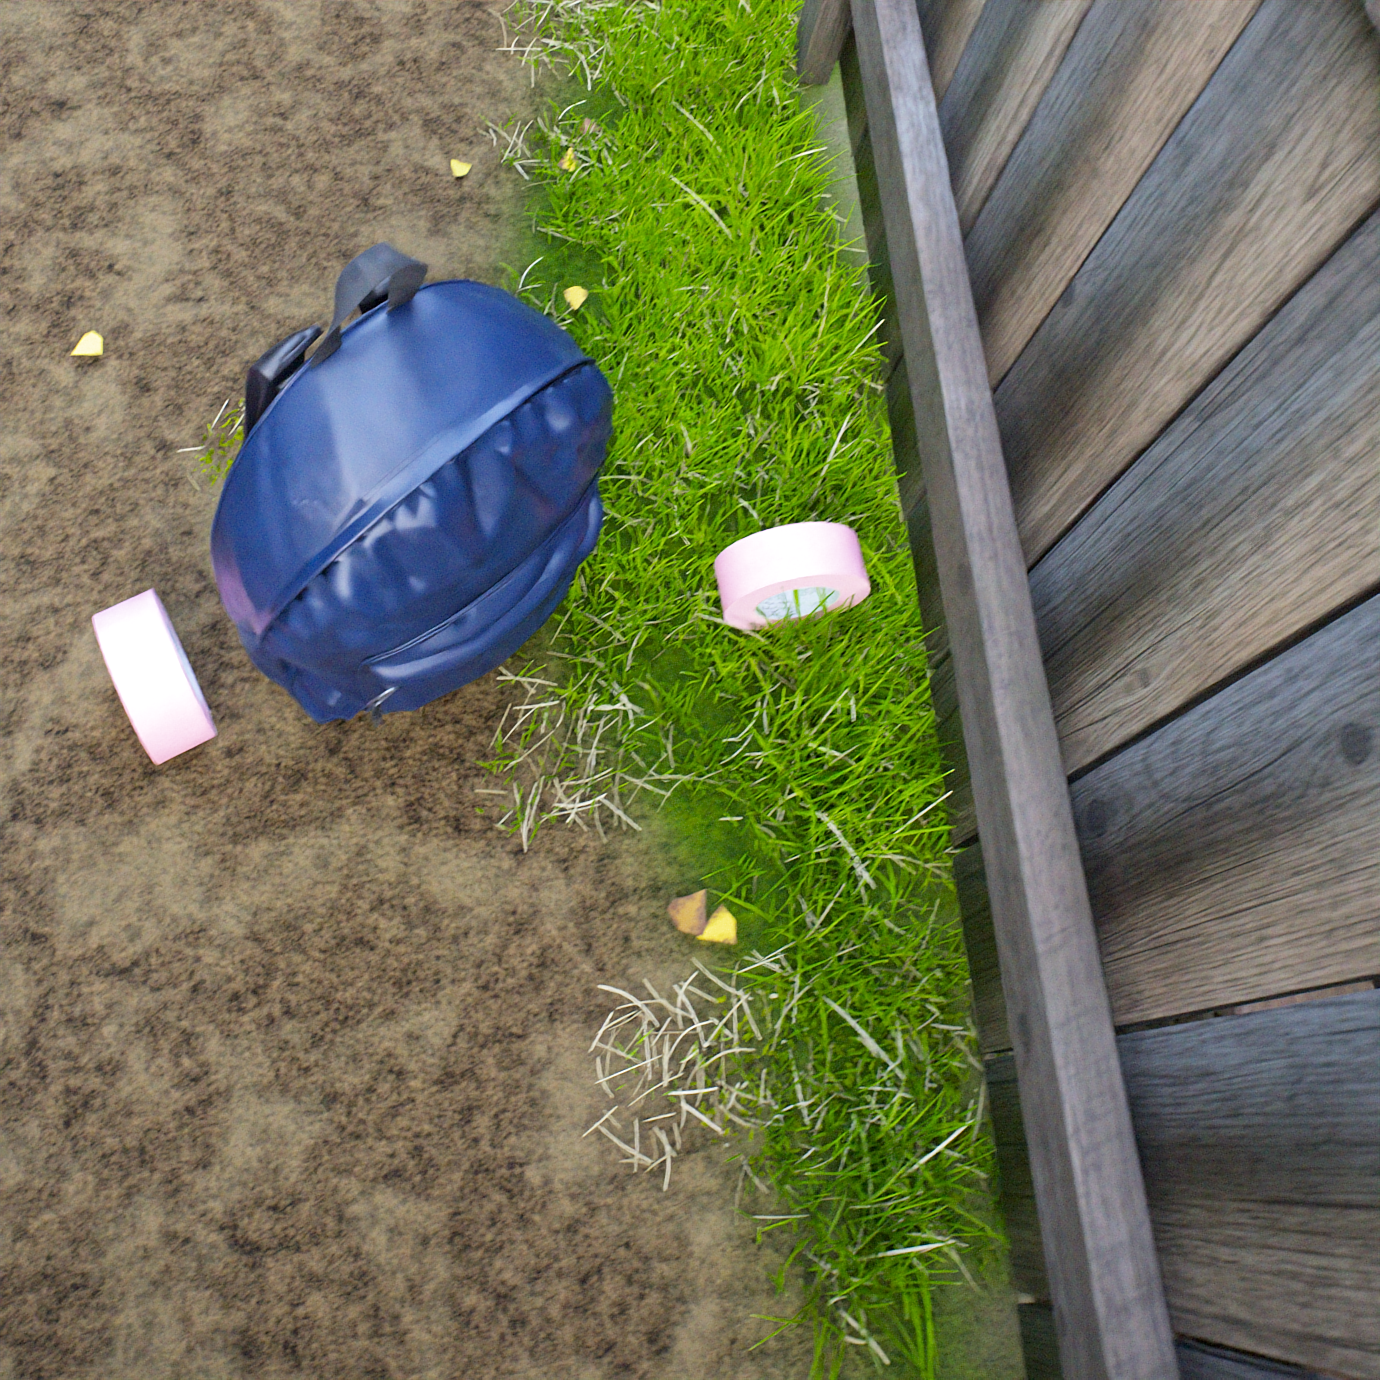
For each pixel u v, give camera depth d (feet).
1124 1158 2.471
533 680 3.785
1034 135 3.150
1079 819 2.780
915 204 3.665
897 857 3.639
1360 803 1.889
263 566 2.914
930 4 3.972
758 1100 3.266
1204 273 2.362
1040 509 3.036
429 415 2.863
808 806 3.639
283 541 2.864
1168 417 2.481
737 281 4.548
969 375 3.378
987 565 3.097
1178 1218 2.334
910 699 3.791
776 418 4.279
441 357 2.918
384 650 3.103
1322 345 2.015
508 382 2.985
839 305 4.235
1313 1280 1.956
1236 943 2.186
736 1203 3.160
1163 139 2.530
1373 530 1.883
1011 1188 3.060
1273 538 2.124
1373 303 1.901
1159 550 2.486
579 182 4.744
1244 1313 2.126
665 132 4.960
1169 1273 2.357
